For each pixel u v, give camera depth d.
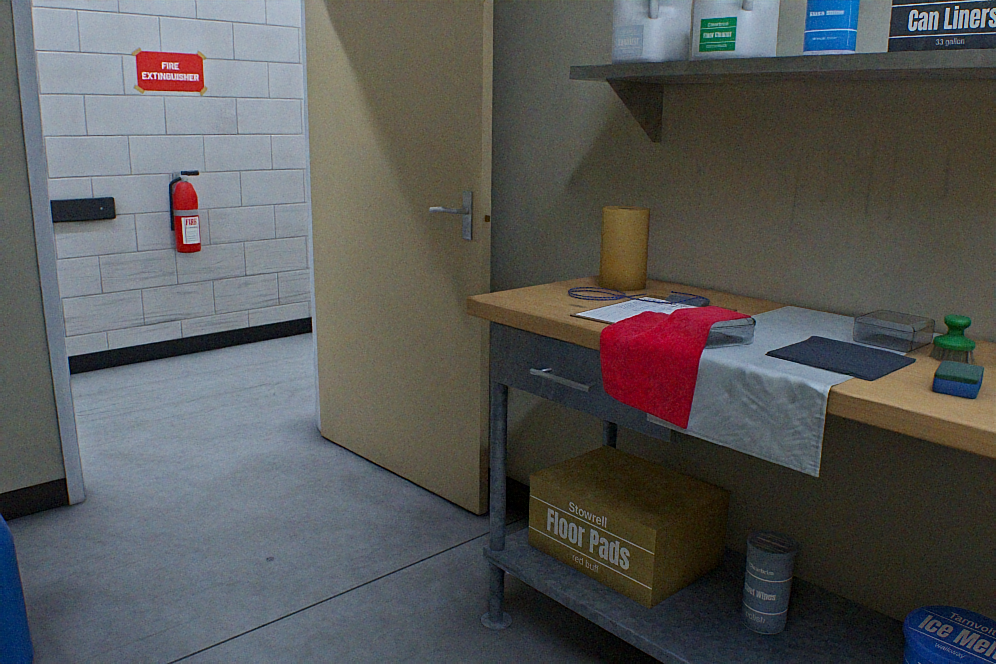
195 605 2.175
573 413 2.512
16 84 2.387
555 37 2.324
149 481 2.931
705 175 2.029
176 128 4.282
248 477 2.986
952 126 1.582
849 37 1.538
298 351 4.663
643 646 1.719
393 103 2.680
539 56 2.382
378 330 2.956
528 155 2.481
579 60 2.272
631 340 1.558
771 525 2.043
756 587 1.713
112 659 1.936
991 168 1.541
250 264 4.727
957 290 1.625
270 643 2.022
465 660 1.975
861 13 1.677
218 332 4.669
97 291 4.169
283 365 4.387
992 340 1.589
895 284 1.719
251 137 4.578
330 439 3.335
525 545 2.097
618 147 2.219
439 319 2.691
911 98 1.632
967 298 1.613
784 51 1.820
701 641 1.703
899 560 1.803
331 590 2.266
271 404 3.773
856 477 1.853
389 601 2.220
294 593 2.247
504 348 1.868
